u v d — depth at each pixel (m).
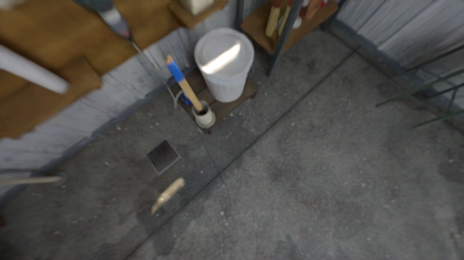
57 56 0.676
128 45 0.845
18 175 1.023
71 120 0.985
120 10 0.707
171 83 1.344
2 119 0.637
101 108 1.052
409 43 1.253
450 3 0.993
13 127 0.628
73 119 0.990
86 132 1.127
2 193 1.038
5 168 0.929
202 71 0.824
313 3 1.206
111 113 1.143
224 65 0.824
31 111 0.648
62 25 0.616
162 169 1.157
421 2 1.078
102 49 0.774
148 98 1.288
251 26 1.240
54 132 0.972
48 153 1.041
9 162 0.919
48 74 0.604
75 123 1.025
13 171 0.979
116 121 1.234
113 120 1.204
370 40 1.438
